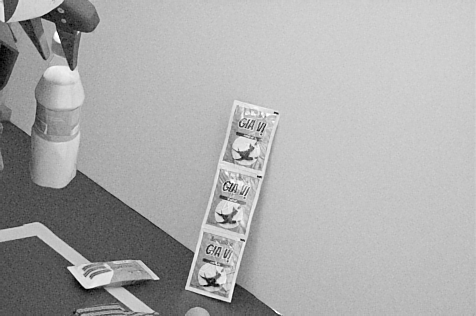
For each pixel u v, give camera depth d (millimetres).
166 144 2197
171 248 2169
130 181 2270
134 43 2226
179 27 2147
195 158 2153
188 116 2154
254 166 2023
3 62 901
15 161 2318
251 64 2045
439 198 1826
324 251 1982
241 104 2025
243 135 2021
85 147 2344
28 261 1974
